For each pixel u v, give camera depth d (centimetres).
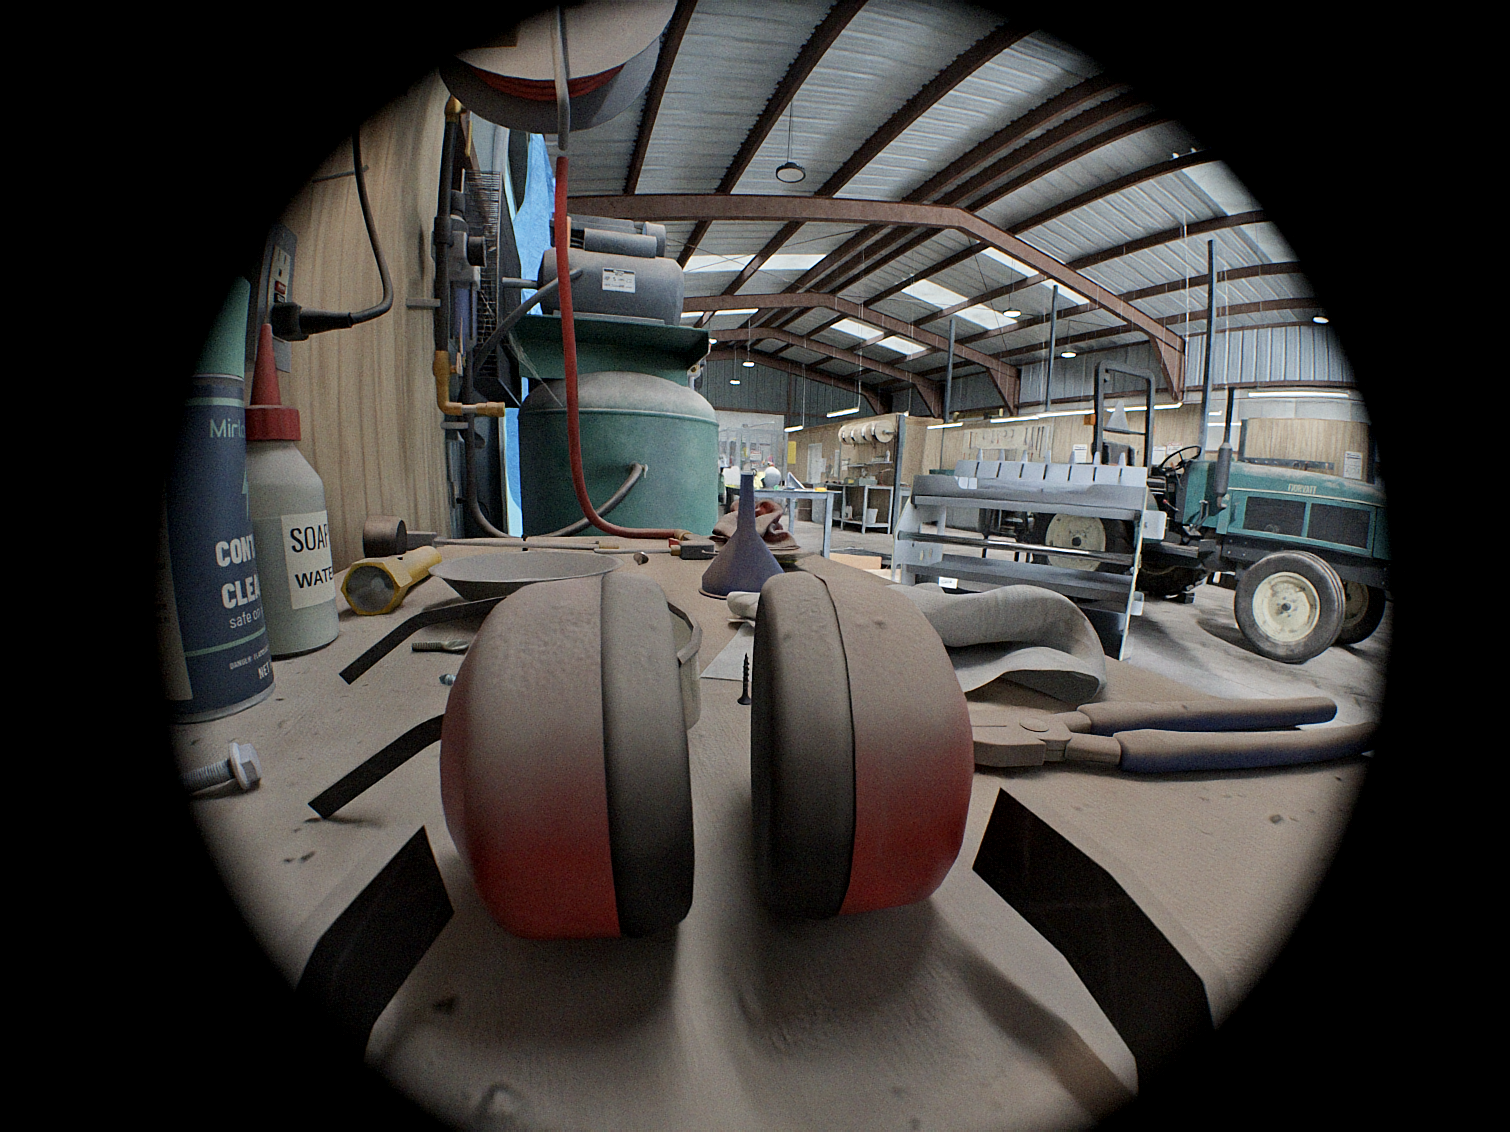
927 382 1784.5
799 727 10.5
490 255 123.3
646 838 9.5
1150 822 17.2
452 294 96.1
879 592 14.1
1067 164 649.1
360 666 26.5
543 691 10.1
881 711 10.9
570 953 11.9
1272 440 546.1
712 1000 10.9
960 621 31.5
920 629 12.7
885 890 10.8
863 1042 10.0
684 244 884.9
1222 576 616.0
